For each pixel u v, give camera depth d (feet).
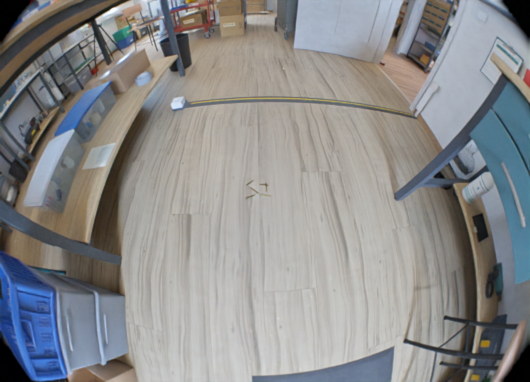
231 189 2.520
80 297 0.988
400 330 1.568
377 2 2.888
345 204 2.444
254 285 1.951
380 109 3.550
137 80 2.635
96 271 1.829
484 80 1.229
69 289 0.919
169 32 2.864
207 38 5.923
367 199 2.485
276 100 3.458
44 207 1.491
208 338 1.617
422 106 3.285
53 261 1.720
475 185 1.571
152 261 2.010
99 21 4.569
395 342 1.490
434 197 2.521
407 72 5.349
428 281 1.854
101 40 2.323
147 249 2.078
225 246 2.158
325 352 1.541
